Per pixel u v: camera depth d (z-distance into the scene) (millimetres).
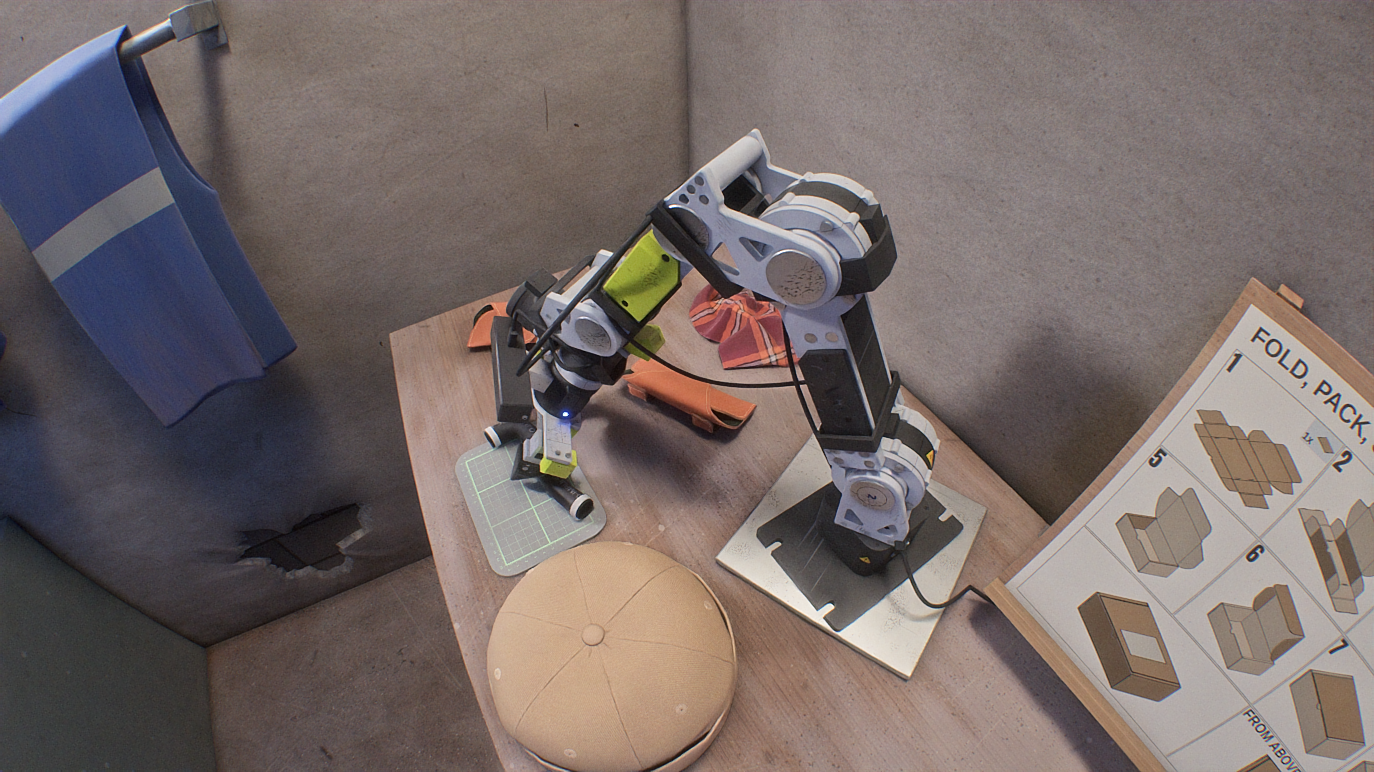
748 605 476
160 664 822
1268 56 197
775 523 515
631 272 370
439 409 649
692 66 816
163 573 837
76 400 553
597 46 736
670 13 753
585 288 309
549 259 949
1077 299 413
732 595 483
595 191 907
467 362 710
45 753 359
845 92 559
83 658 586
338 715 978
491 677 340
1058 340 446
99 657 634
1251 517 249
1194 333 323
